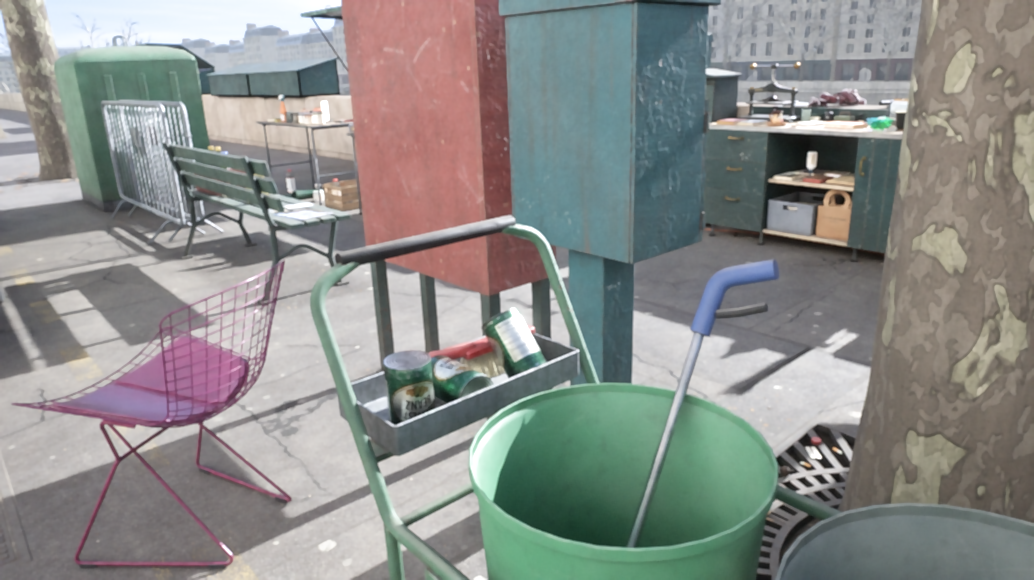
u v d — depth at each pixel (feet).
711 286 3.423
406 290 13.137
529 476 3.533
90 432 8.217
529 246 7.536
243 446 7.806
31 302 13.216
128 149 19.779
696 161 5.981
